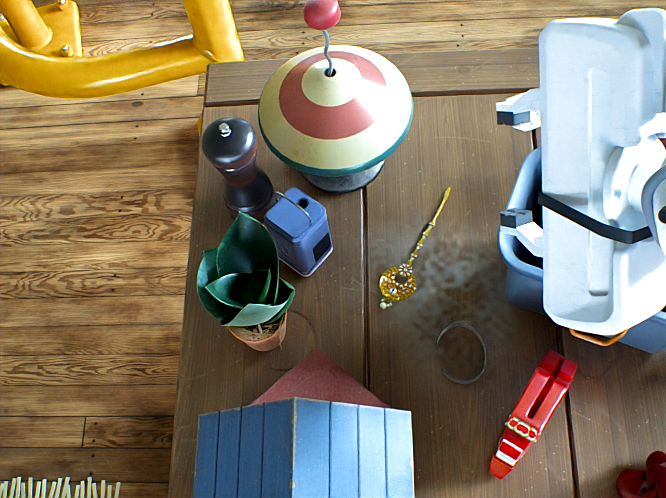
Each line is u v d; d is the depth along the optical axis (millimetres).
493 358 745
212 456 574
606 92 432
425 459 710
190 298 798
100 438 1517
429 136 858
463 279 782
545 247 499
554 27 447
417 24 1898
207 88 912
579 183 462
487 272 784
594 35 426
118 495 1467
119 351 1593
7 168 1815
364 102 729
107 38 1963
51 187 1780
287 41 1907
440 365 746
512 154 840
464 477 700
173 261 1672
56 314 1641
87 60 1414
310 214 727
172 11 1983
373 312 775
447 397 733
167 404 1537
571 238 478
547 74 460
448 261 792
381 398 737
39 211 1755
